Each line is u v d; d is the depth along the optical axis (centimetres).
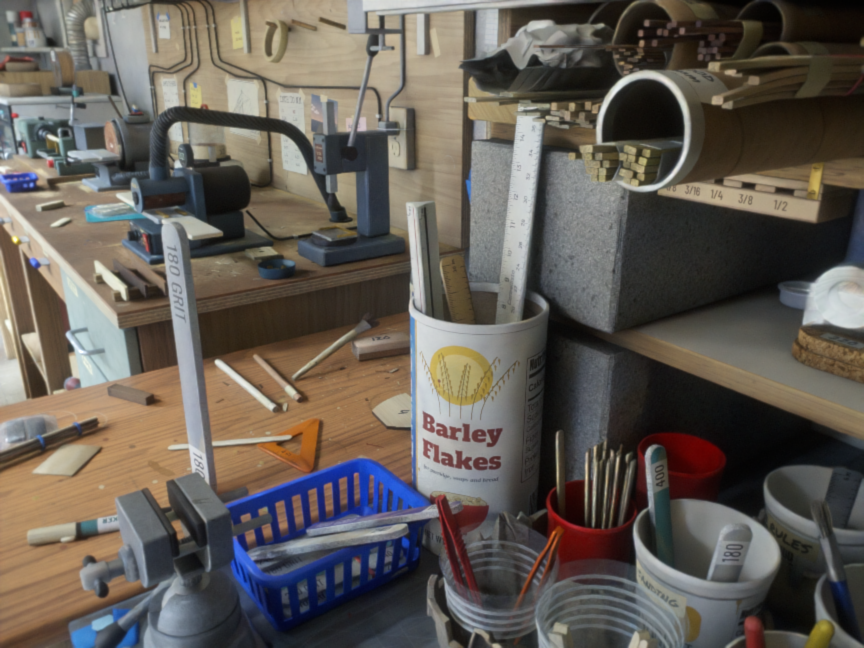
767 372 54.6
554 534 49.6
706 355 57.6
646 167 32.0
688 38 43.5
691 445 67.2
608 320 61.4
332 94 163.6
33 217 162.8
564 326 69.2
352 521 65.2
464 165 132.2
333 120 123.0
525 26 64.1
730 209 66.6
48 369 215.6
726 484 79.1
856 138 40.4
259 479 78.6
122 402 95.8
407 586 63.9
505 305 67.9
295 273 122.2
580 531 56.3
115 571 47.6
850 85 35.4
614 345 64.7
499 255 70.9
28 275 205.4
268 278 118.7
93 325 125.0
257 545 66.6
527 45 51.9
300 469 80.0
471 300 68.0
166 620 49.7
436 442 63.8
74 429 86.8
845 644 42.9
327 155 122.6
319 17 149.8
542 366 63.8
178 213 130.8
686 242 64.0
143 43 274.2
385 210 132.4
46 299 209.9
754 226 69.8
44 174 207.2
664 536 54.2
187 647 49.9
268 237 145.7
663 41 42.3
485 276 73.3
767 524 60.4
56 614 59.8
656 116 37.2
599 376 63.5
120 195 147.2
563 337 66.5
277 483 77.9
